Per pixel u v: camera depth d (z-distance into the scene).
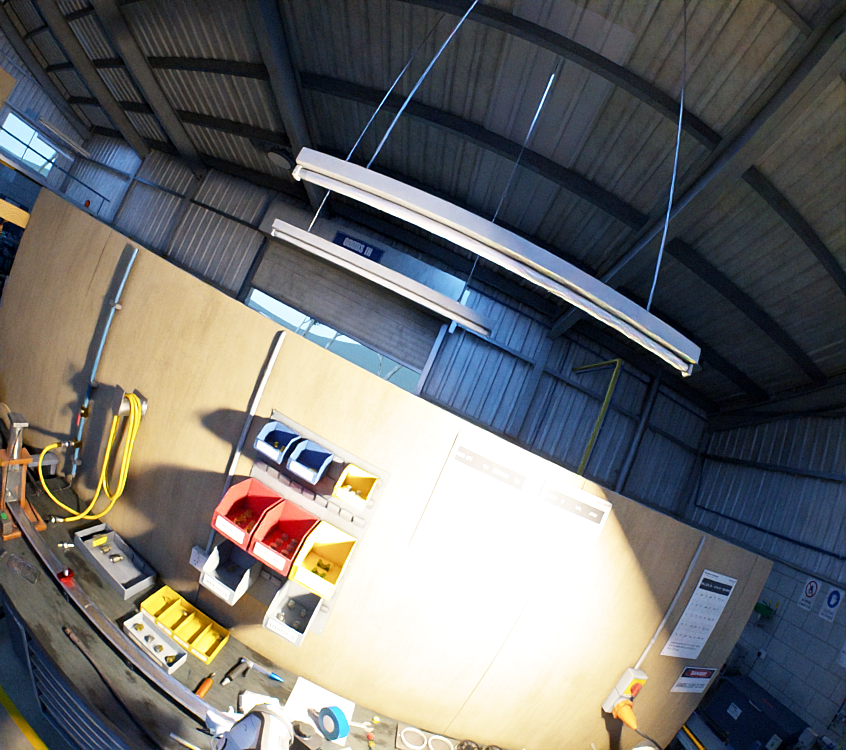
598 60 1.721
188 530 1.240
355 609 1.215
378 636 1.205
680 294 3.325
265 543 1.102
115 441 1.271
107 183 5.323
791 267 2.081
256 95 3.450
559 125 2.440
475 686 1.179
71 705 0.514
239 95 3.491
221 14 2.343
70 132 4.813
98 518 1.239
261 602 1.213
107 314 1.321
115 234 1.355
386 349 4.898
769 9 0.777
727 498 3.794
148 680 0.711
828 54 0.560
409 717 1.165
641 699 1.146
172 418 1.279
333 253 1.759
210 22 2.442
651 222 2.577
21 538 0.725
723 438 4.372
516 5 1.691
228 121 4.021
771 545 2.669
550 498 1.242
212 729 0.494
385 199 0.929
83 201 5.291
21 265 1.365
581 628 1.196
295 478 1.255
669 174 2.267
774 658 1.816
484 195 3.653
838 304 1.879
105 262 1.344
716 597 1.181
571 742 1.133
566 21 1.661
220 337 1.304
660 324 0.862
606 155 2.457
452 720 1.167
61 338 1.316
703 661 1.152
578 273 0.874
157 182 5.275
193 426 1.276
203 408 1.282
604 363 3.903
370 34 2.332
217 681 0.910
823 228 1.569
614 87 1.904
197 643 1.020
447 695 1.176
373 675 1.187
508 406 4.900
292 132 3.230
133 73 2.830
